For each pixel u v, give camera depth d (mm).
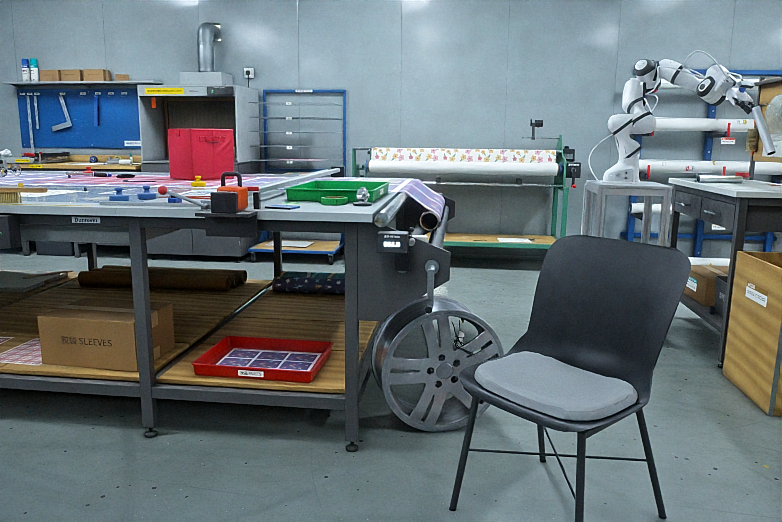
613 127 3489
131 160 6105
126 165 5603
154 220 2187
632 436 2406
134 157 6178
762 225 3020
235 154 5914
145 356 2290
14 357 2546
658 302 1775
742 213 2981
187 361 2533
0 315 3137
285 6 5774
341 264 5620
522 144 5771
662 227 3394
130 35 5990
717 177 3494
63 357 2456
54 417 2507
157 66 6018
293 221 2130
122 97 6100
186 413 2565
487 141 5802
